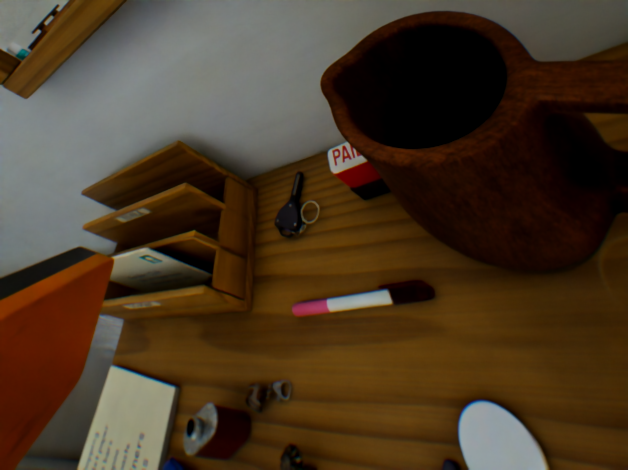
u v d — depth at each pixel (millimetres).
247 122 410
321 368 286
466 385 223
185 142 454
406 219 310
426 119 286
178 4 303
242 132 425
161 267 392
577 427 185
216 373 348
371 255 313
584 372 194
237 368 336
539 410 197
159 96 394
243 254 392
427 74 252
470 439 204
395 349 260
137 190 494
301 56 329
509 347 220
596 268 214
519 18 277
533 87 149
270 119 401
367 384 259
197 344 385
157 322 448
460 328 241
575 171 174
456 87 262
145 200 421
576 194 174
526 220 176
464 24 193
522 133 150
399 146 273
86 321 55
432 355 243
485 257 201
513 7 271
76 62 369
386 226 319
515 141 151
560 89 142
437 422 222
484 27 182
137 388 395
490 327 231
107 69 371
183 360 385
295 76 349
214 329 381
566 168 170
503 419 200
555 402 195
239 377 329
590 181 176
